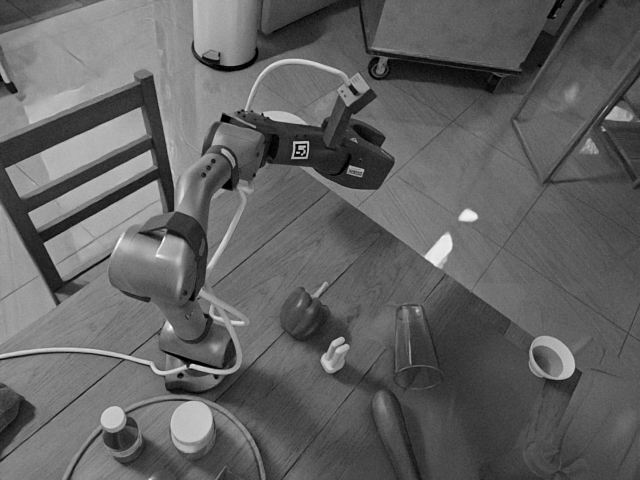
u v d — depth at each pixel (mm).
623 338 2022
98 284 944
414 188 2341
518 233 2281
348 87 672
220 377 865
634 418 1793
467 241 2195
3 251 1767
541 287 2109
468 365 978
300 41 2931
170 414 795
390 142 2514
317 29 3047
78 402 811
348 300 1021
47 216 1888
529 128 2806
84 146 2135
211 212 1097
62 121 1008
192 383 845
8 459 745
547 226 2344
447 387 942
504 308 2007
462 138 2640
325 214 1153
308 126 755
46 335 868
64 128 1023
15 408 770
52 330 875
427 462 851
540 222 2352
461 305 1064
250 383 880
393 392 917
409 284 1074
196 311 620
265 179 1187
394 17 2486
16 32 2518
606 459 1684
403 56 2630
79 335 878
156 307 937
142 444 742
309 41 2949
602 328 2034
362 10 2829
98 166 1140
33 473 740
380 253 1112
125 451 692
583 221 2411
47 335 868
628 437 1742
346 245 1108
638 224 2469
